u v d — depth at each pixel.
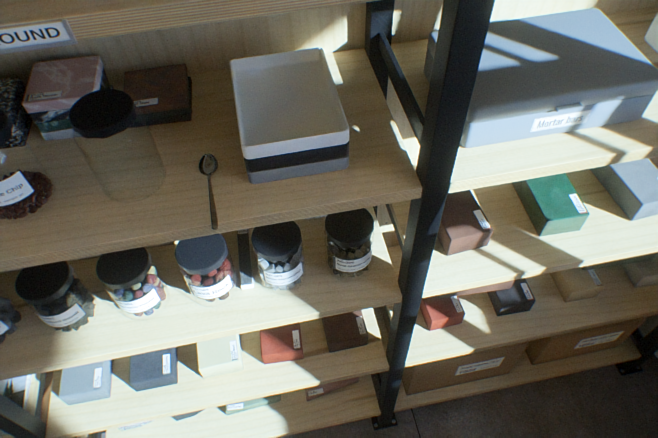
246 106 0.776
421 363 1.312
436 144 0.674
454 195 1.074
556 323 1.345
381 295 1.001
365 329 1.286
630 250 1.049
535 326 1.341
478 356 1.456
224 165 0.779
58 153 0.803
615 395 1.723
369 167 0.770
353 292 1.006
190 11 0.469
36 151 0.807
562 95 0.738
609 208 1.115
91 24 0.460
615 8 0.997
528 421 1.680
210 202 0.727
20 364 0.933
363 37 0.935
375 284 1.016
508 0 0.935
